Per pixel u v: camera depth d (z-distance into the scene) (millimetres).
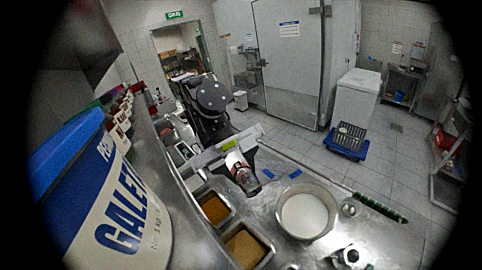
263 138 2240
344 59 1835
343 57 1767
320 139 1986
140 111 453
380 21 1862
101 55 415
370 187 1208
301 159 1762
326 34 1294
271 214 472
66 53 187
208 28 2449
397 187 1079
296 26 1425
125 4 1284
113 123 176
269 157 704
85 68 434
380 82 1430
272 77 2198
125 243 54
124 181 74
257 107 3054
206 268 84
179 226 116
